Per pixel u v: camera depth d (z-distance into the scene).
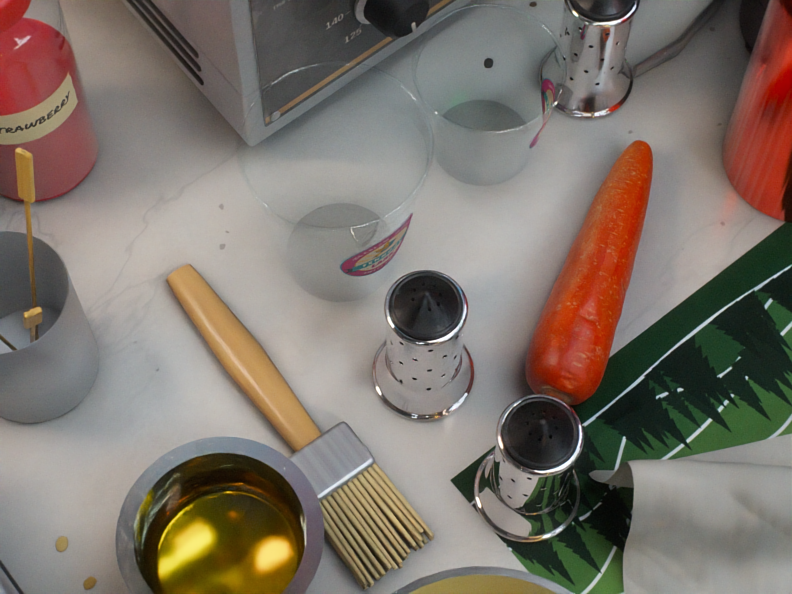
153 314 0.836
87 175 0.872
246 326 0.833
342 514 0.778
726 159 0.863
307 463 0.787
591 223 0.825
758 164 0.828
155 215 0.861
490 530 0.785
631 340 0.828
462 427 0.808
